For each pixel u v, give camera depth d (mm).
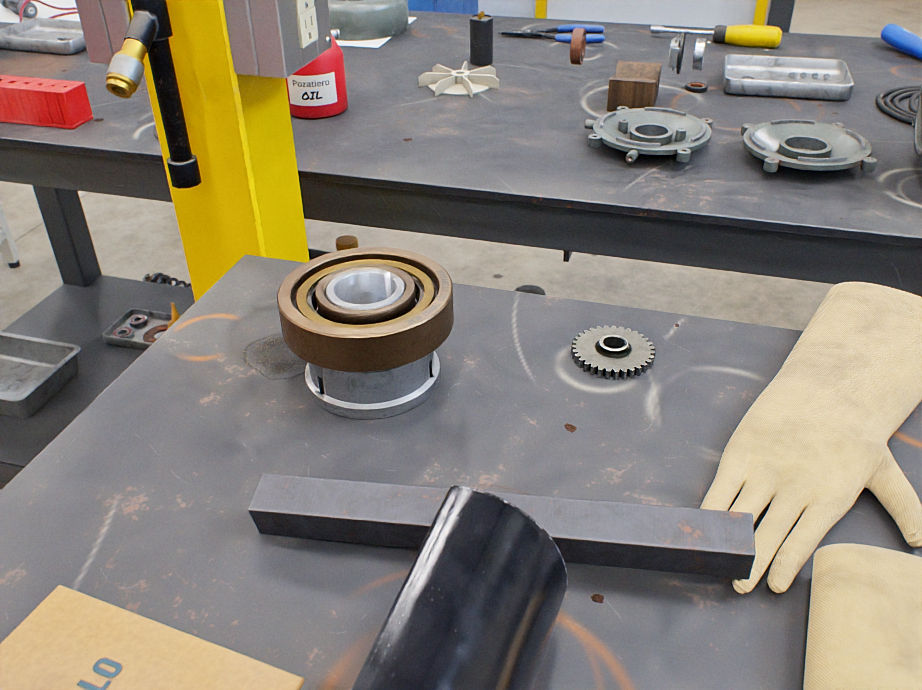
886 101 1176
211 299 795
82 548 548
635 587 515
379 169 1033
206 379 693
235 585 522
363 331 596
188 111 835
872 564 477
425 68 1355
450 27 1551
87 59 1428
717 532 490
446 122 1159
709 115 1163
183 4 775
